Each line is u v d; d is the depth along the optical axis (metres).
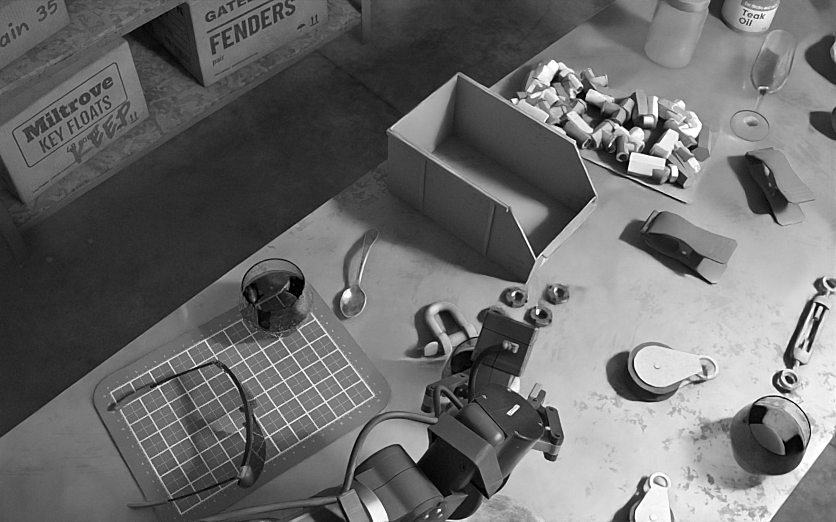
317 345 1.061
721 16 1.443
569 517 0.946
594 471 0.978
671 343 1.076
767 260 1.154
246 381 1.030
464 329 1.054
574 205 1.178
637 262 1.146
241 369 1.039
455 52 2.612
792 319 1.100
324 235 1.159
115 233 2.195
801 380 1.049
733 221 1.191
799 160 1.262
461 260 1.141
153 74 2.360
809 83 1.361
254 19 2.284
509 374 0.696
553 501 0.957
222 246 2.180
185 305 1.091
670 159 1.220
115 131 2.194
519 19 2.710
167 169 2.321
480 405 0.642
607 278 1.130
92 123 2.109
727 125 1.298
